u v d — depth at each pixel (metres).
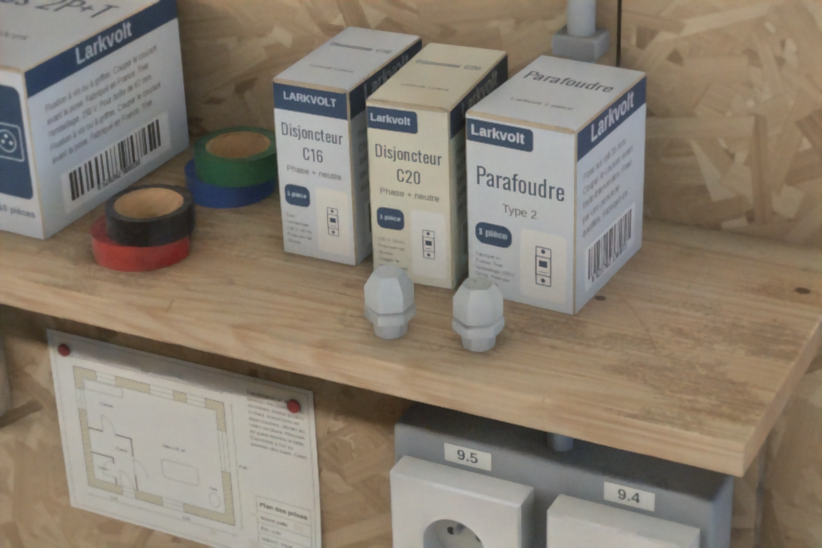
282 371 1.193
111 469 1.305
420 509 1.088
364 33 1.003
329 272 0.973
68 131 1.015
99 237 0.985
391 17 1.039
